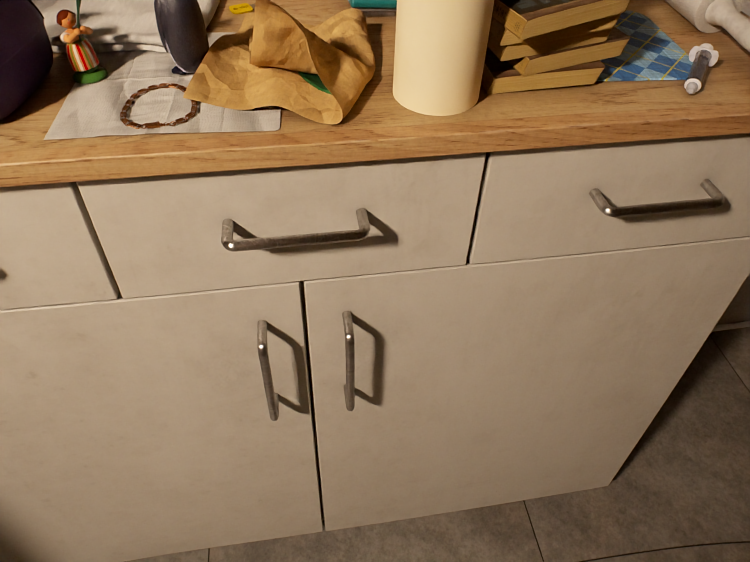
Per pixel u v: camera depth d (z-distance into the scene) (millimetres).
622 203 574
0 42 444
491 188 533
